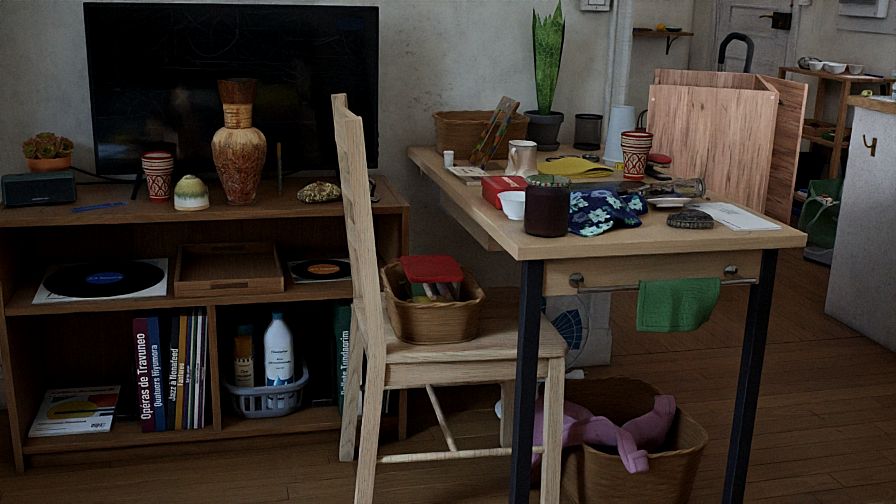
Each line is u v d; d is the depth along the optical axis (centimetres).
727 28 619.3
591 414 227.7
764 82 402.0
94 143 228.5
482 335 202.4
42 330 253.7
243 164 220.4
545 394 202.4
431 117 265.6
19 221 208.7
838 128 463.1
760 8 580.8
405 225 231.3
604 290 173.4
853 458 244.9
